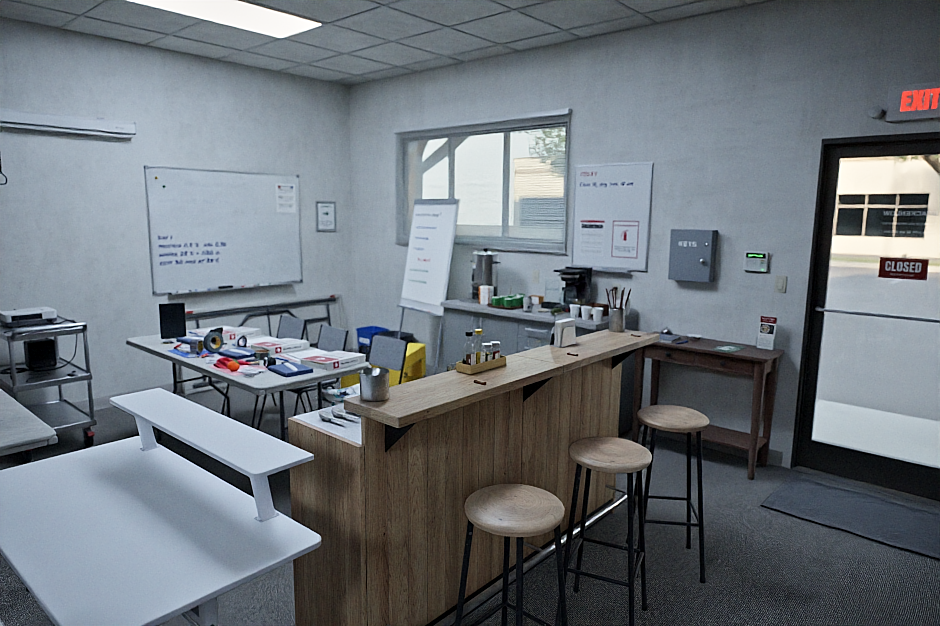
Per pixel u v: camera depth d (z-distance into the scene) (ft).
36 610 8.428
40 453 13.810
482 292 16.695
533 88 16.796
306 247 21.308
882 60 11.605
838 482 12.796
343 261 22.548
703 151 13.974
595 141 15.735
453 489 7.828
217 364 11.952
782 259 13.128
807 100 12.496
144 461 7.235
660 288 15.008
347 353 12.602
